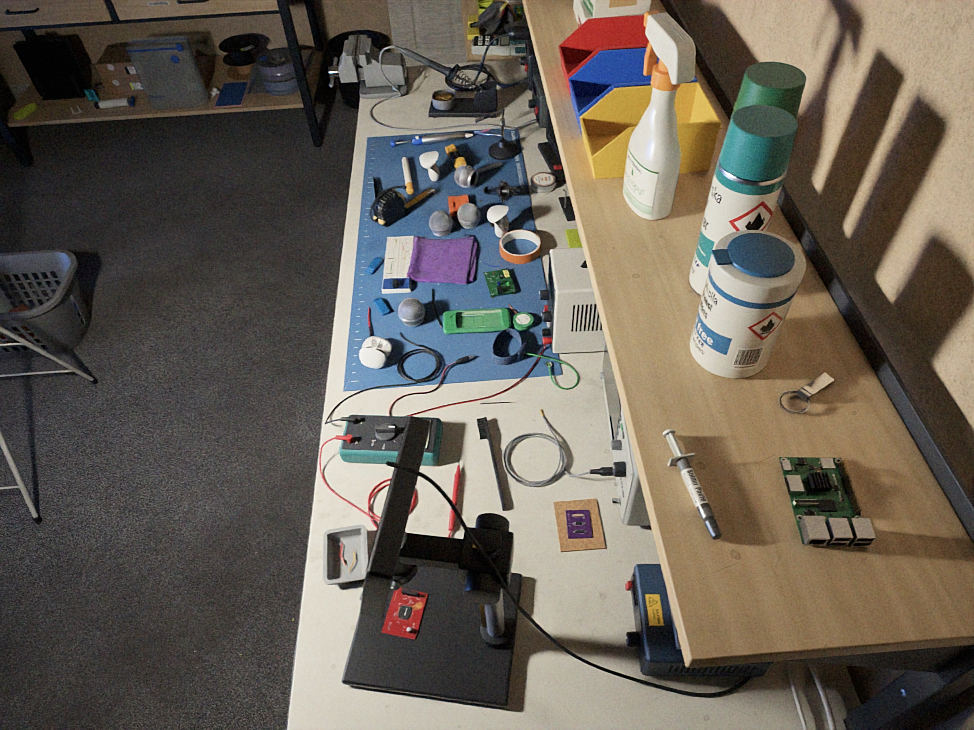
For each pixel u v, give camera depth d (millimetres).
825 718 825
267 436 2234
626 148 909
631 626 905
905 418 658
